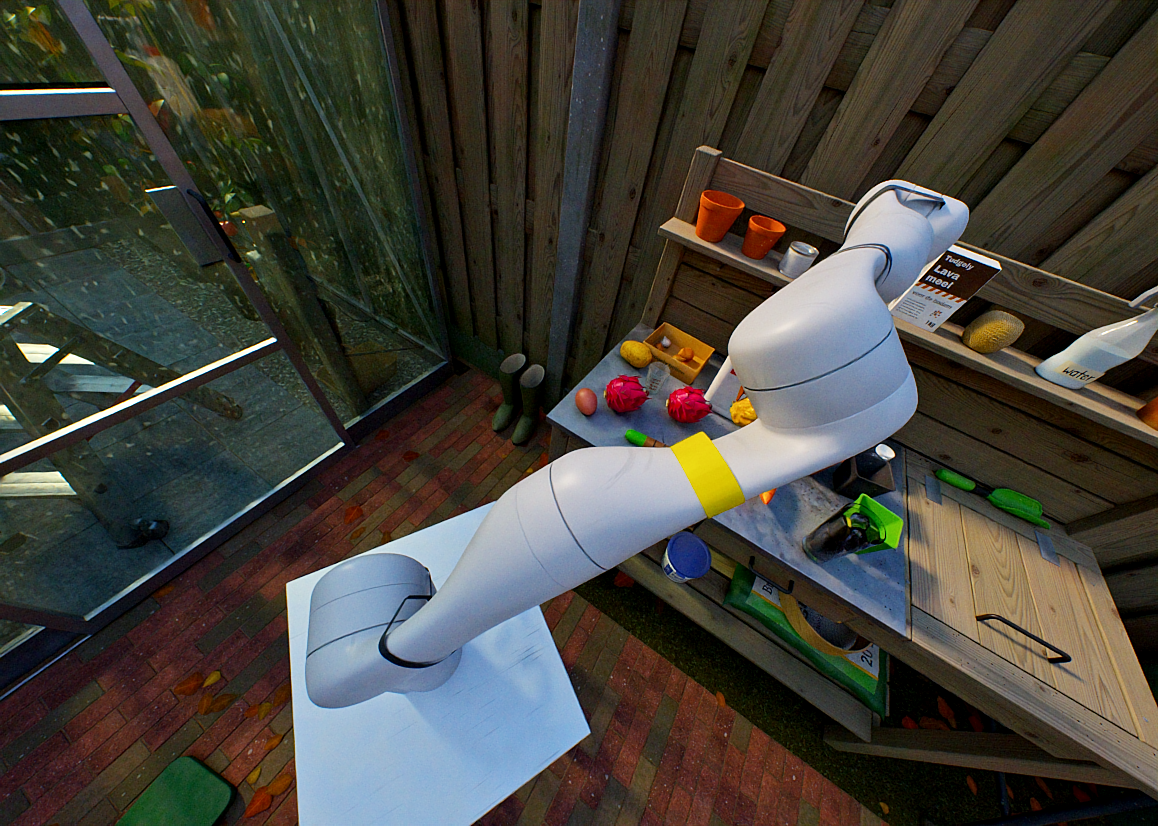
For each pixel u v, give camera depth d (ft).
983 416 3.013
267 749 3.532
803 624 3.870
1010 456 3.099
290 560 4.603
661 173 3.491
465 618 0.820
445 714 1.631
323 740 1.516
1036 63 2.047
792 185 2.759
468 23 3.497
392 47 3.588
